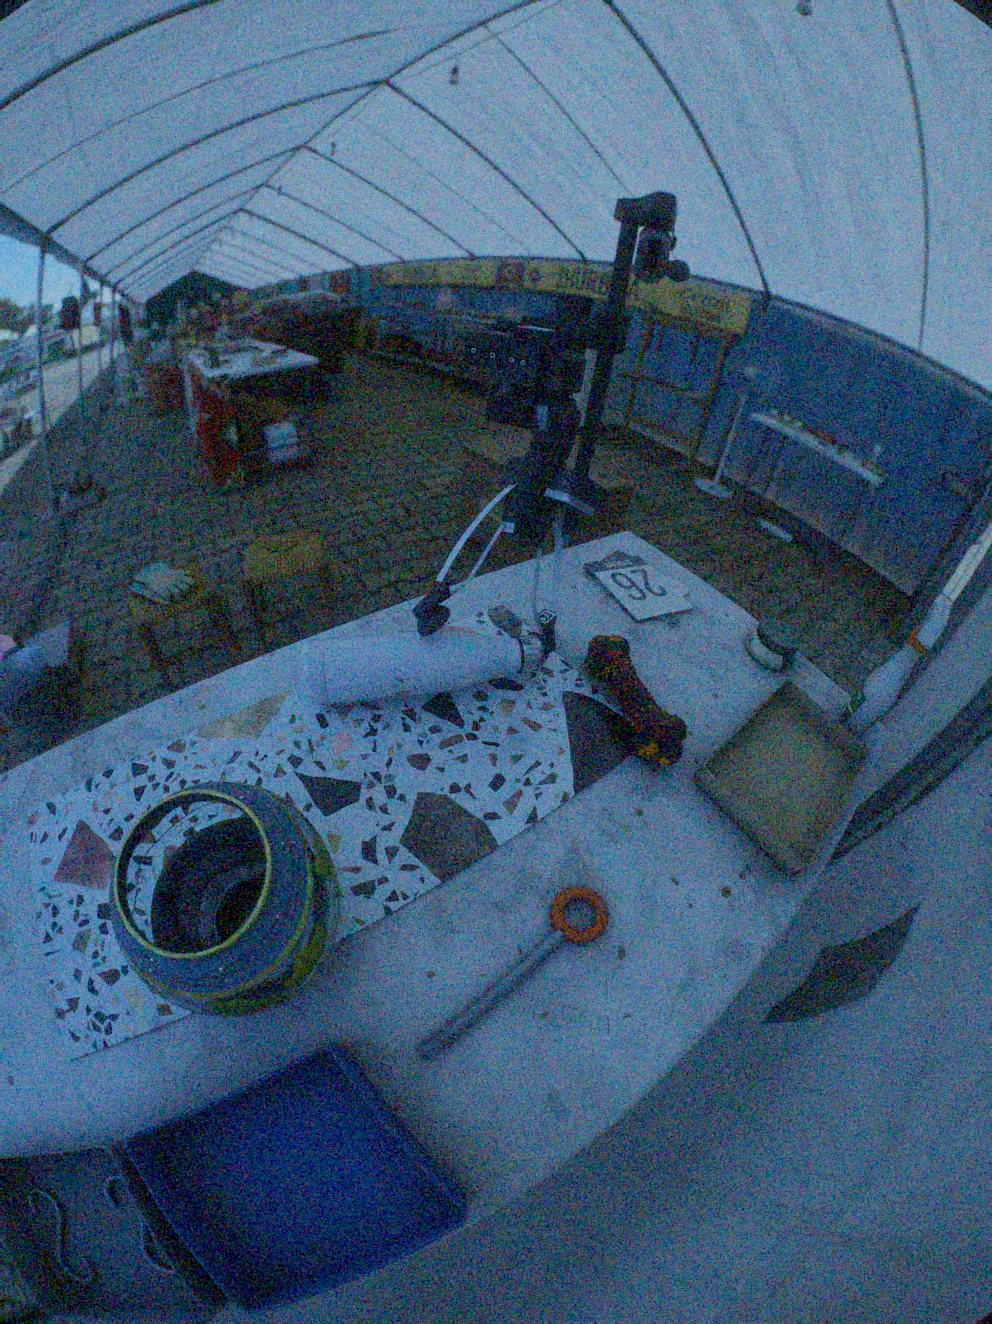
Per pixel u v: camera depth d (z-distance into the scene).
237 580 1.806
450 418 3.704
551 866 0.383
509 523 0.461
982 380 1.407
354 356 6.340
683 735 0.442
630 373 3.226
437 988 0.300
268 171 2.850
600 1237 0.213
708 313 2.794
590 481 0.399
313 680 0.429
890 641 2.078
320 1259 0.125
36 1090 0.146
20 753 1.059
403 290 5.807
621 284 0.753
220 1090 0.211
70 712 1.210
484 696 0.511
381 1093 0.236
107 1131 0.152
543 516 0.468
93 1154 0.129
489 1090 0.247
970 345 1.269
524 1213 0.321
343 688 0.441
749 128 0.960
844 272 1.569
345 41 0.672
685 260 2.575
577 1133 0.223
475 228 3.578
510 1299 0.162
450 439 3.264
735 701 0.549
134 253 3.162
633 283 3.143
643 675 0.565
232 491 2.429
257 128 1.468
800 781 0.462
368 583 1.859
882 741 0.523
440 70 1.229
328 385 3.805
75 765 0.375
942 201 0.614
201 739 0.426
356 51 0.797
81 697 1.270
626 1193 0.270
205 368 2.126
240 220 5.107
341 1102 0.225
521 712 0.500
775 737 0.508
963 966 0.197
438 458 2.943
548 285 3.846
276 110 1.257
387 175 2.879
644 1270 0.136
